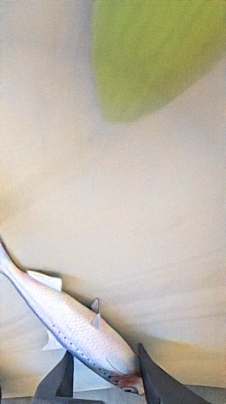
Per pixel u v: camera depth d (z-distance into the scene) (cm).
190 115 12.3
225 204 14.0
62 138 12.8
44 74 12.0
